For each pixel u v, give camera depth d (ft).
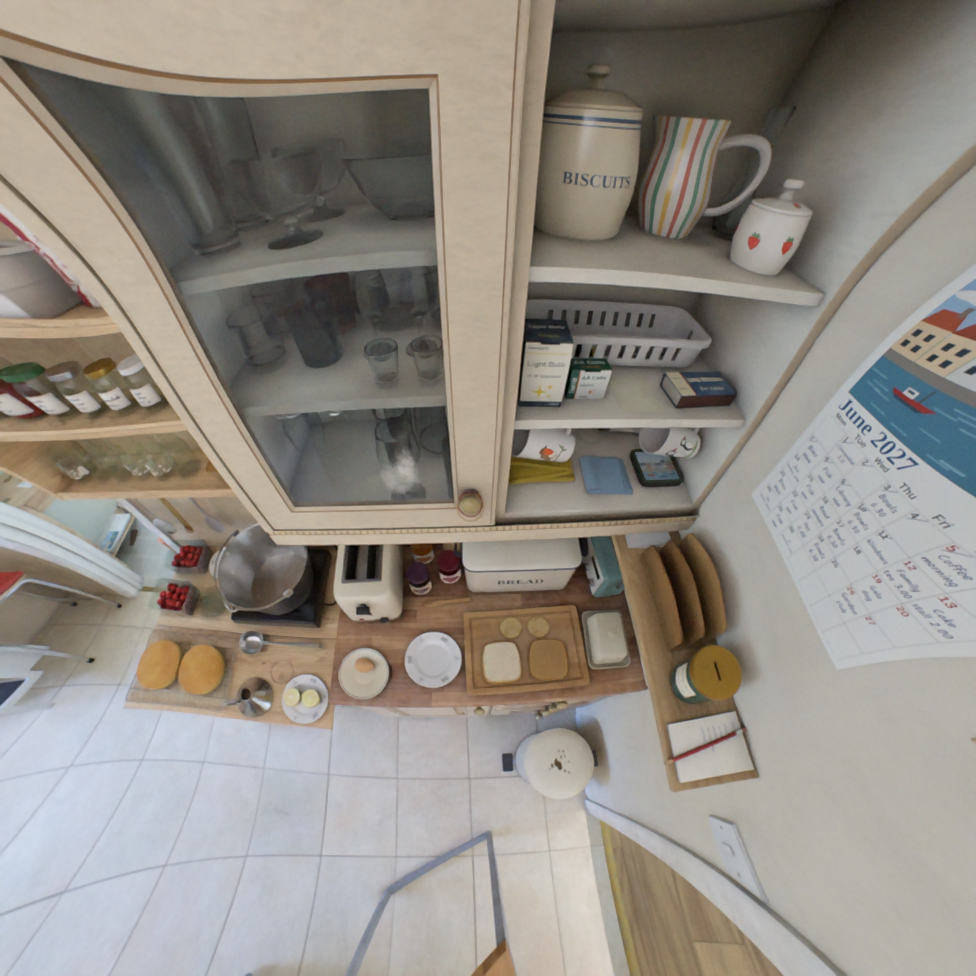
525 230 1.106
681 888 3.978
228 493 2.852
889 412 1.119
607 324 2.296
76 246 0.950
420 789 4.775
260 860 4.103
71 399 2.137
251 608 3.361
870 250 1.108
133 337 1.197
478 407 1.619
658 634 2.262
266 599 3.957
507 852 4.242
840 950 1.416
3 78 0.741
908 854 1.160
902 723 1.116
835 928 1.413
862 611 1.214
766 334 1.645
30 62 0.731
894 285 1.099
